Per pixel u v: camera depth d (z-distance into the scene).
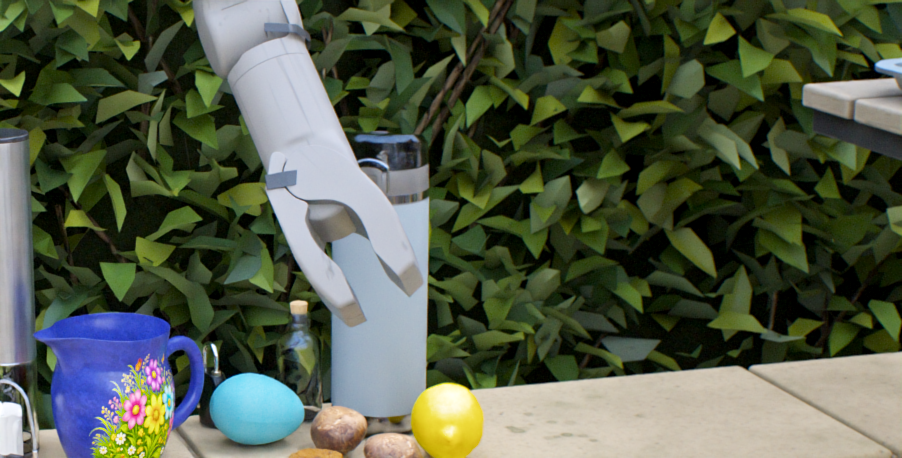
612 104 2.142
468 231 2.176
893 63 1.501
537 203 2.172
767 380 1.976
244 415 1.791
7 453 1.748
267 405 1.792
